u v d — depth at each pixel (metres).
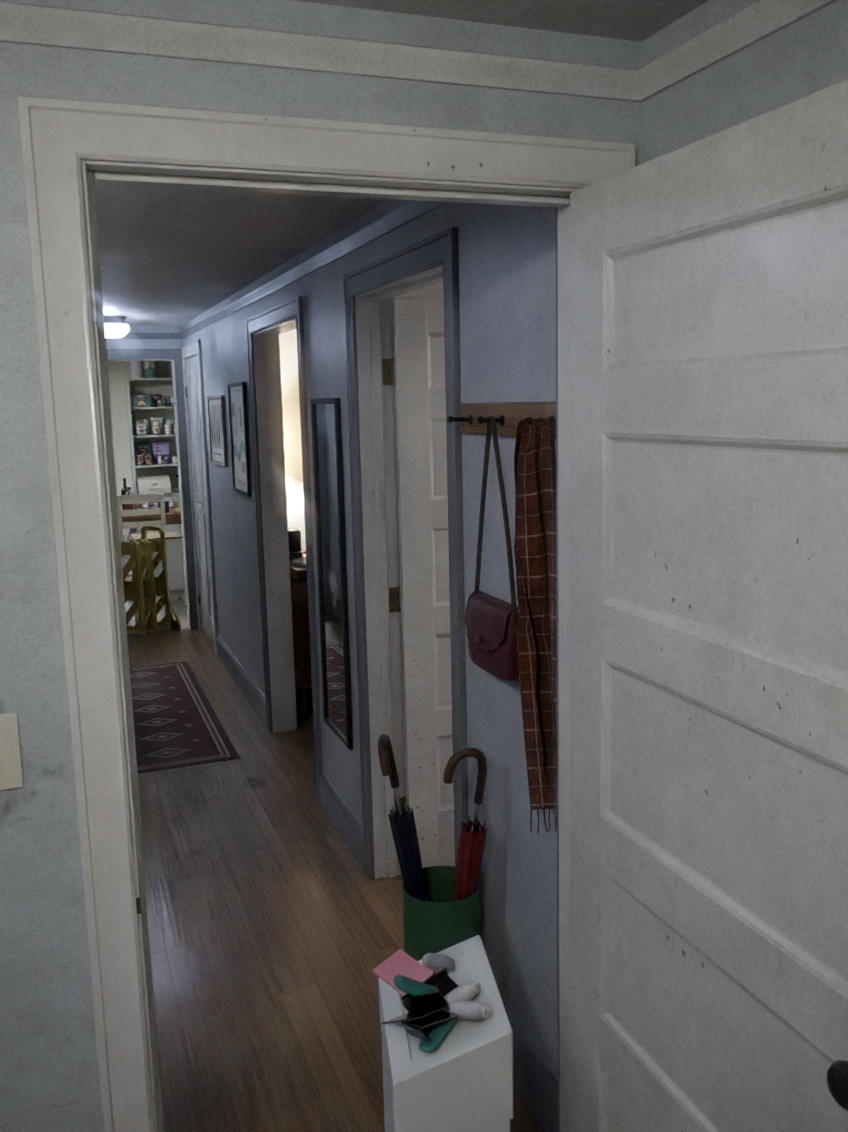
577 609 1.723
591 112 1.638
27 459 1.408
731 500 1.324
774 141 1.180
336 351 3.513
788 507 1.222
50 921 1.511
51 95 1.354
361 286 3.146
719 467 1.343
